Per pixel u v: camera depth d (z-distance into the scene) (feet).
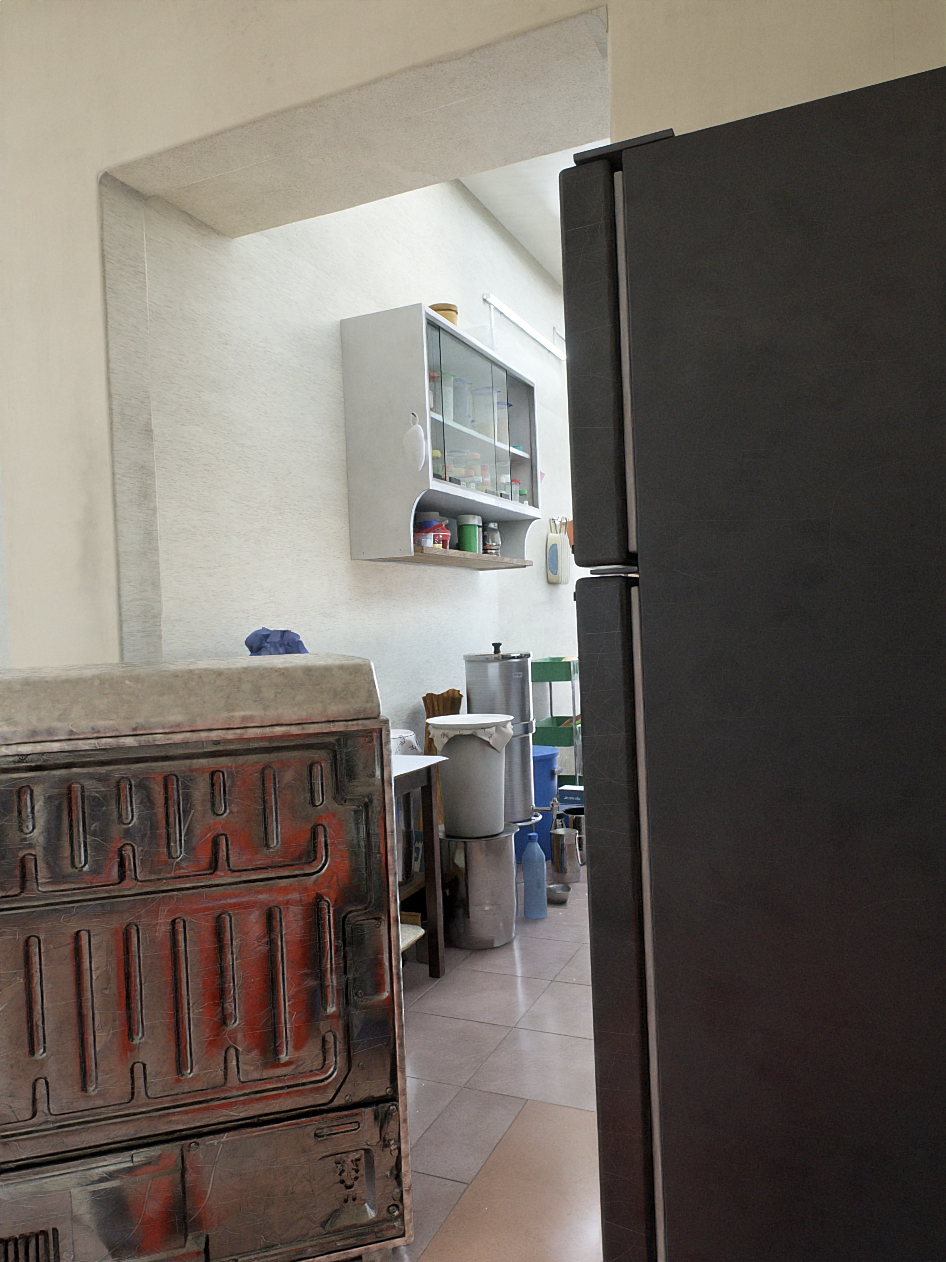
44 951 4.236
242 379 8.363
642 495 2.883
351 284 10.221
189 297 7.736
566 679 14.250
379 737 4.710
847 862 2.669
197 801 4.418
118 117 6.272
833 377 2.641
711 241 2.770
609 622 2.942
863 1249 2.686
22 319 6.719
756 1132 2.803
